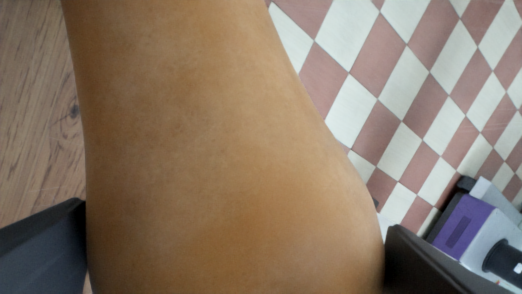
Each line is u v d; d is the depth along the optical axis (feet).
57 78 1.035
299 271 0.248
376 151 6.216
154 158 0.243
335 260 0.258
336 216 0.261
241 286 0.244
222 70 0.242
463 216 7.542
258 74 0.252
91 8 0.245
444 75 6.221
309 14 4.568
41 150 1.091
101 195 0.265
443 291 0.252
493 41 6.451
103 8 0.241
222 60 0.242
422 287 0.277
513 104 7.593
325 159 0.268
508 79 7.138
